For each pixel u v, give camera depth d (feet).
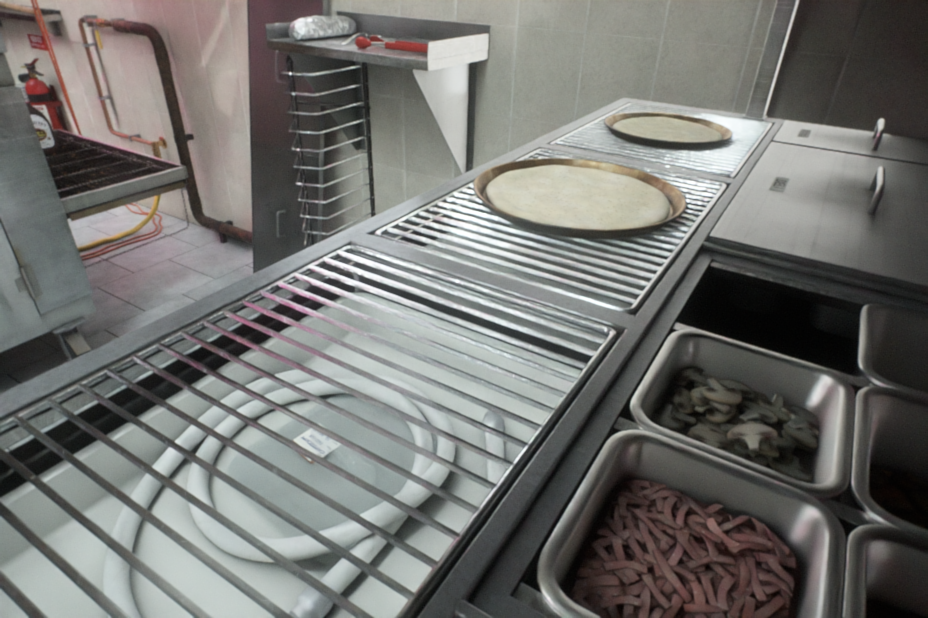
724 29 4.549
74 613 1.378
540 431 1.438
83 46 8.950
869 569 1.265
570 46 5.231
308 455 1.350
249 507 1.657
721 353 1.865
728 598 1.201
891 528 1.248
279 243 7.670
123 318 7.214
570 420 1.474
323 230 8.107
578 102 5.414
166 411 1.762
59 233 5.505
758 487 1.348
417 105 6.377
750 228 2.539
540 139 3.812
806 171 3.291
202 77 8.063
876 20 4.048
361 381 2.042
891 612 1.261
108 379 1.601
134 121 9.408
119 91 9.267
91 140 7.437
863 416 1.561
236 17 7.236
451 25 5.740
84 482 1.595
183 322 1.809
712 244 2.442
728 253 2.410
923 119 4.145
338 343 1.748
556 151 3.585
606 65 5.137
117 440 1.649
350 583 1.465
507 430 1.961
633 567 1.243
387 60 5.093
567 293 2.050
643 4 4.774
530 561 1.156
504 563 1.148
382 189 7.187
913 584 1.239
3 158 4.948
